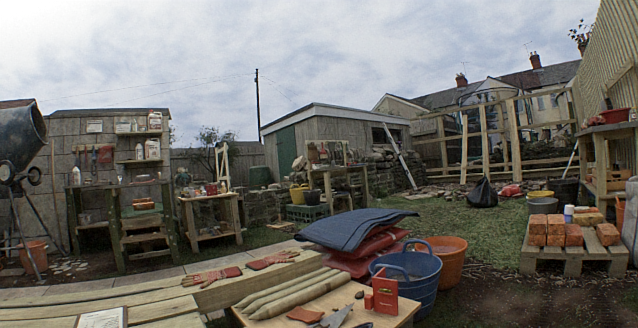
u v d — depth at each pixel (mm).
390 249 1276
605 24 1015
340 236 1101
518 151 4191
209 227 2471
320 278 904
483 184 2570
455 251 994
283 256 1050
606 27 1016
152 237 1531
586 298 559
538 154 4289
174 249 1635
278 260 1000
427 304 816
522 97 4239
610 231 674
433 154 6900
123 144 2279
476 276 1079
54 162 1653
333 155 4127
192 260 1739
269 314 679
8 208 1151
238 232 2224
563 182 1897
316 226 1273
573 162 3625
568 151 3684
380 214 1260
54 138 1657
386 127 5499
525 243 1041
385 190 4746
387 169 4863
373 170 4556
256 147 7980
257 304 715
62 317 355
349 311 701
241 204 2393
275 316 691
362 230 1062
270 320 669
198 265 1631
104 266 1401
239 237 2225
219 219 2677
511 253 1210
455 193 3594
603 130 994
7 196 811
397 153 5307
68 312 396
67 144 1779
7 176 761
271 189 3349
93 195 1981
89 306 469
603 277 611
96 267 1330
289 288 830
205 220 2566
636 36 617
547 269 900
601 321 405
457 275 1025
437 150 6780
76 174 1739
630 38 698
